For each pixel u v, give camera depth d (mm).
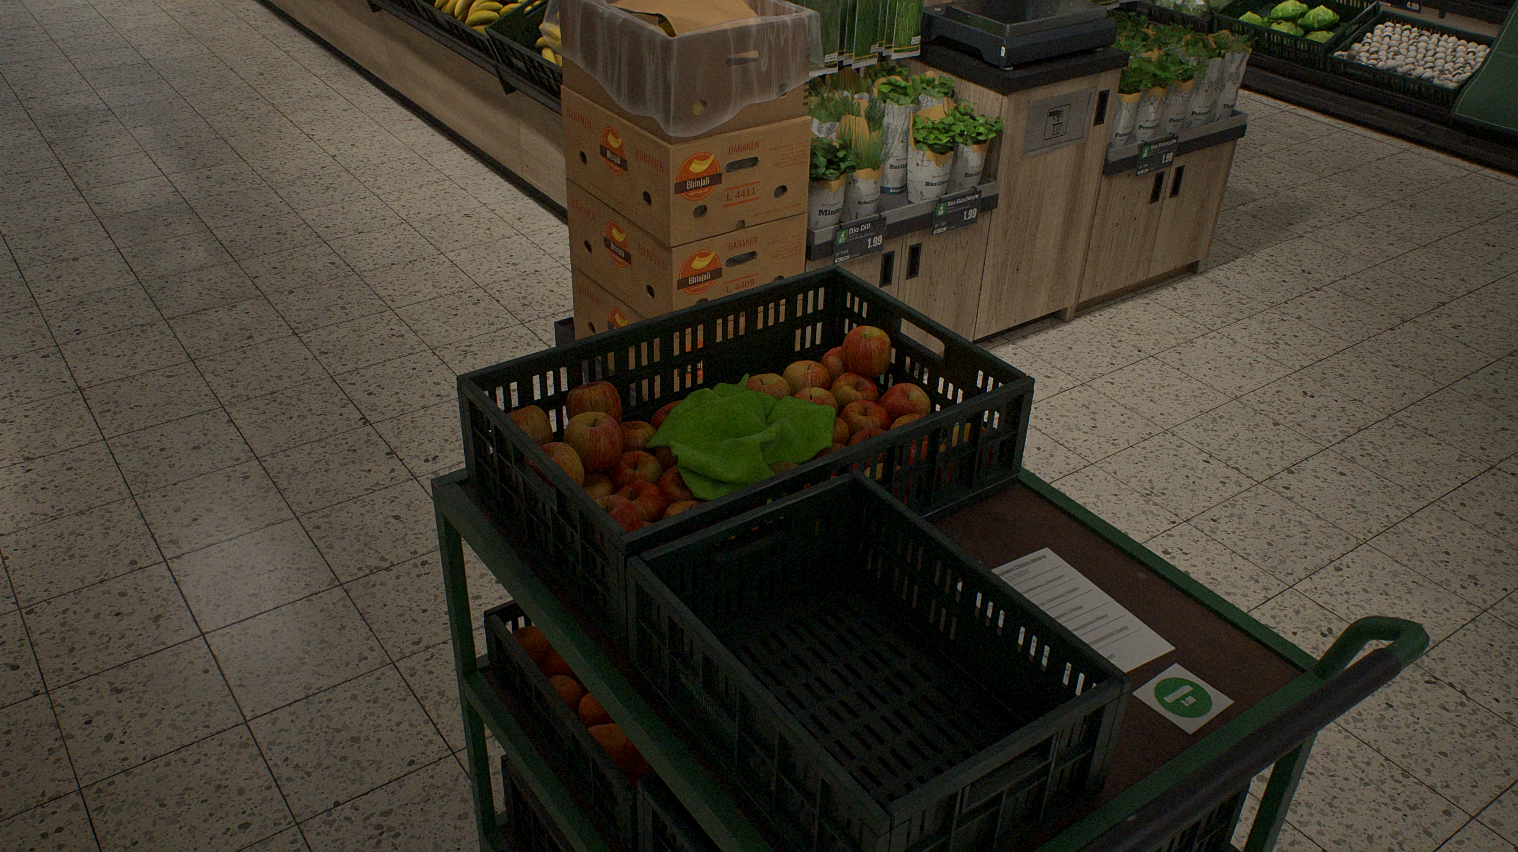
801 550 1410
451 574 1700
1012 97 3325
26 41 6180
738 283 3021
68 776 2332
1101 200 3759
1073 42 3411
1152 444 3394
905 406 1699
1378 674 1188
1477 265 4434
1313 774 2423
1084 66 3421
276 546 2919
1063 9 3435
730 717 1181
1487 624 2809
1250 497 3198
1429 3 5488
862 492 1399
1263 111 5810
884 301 1758
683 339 1724
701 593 1345
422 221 4495
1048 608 1465
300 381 3544
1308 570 2954
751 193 2915
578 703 1710
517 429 1444
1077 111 3514
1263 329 3977
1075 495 3183
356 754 2397
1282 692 1349
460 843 2231
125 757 2374
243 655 2614
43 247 4227
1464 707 2587
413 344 3741
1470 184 5098
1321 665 1364
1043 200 3598
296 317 3862
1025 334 3903
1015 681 1275
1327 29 5962
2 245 4231
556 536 1441
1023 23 3306
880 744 1264
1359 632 1311
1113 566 1536
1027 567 1528
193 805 2284
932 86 3474
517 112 4491
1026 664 1252
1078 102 3499
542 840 1887
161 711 2476
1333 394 3646
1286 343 3902
